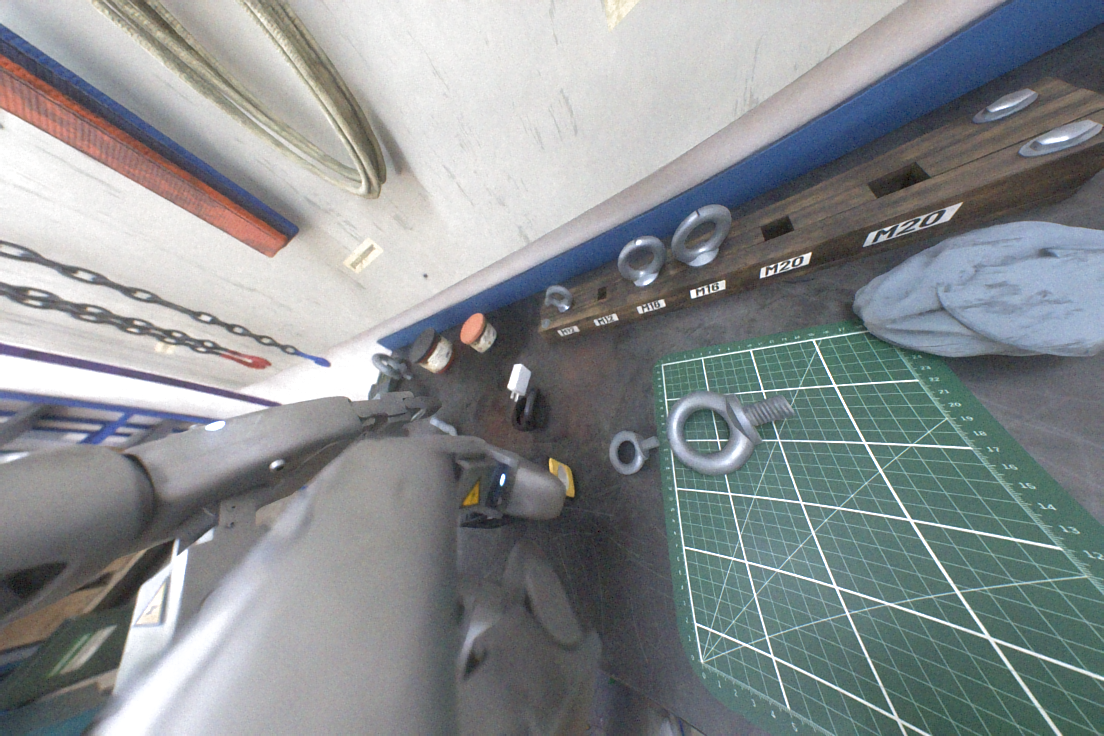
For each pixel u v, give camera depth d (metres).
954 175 0.269
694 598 0.257
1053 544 0.202
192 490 0.144
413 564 0.051
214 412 2.234
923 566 0.213
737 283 0.348
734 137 0.370
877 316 0.257
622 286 0.424
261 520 3.064
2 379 1.816
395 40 0.310
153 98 0.414
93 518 0.125
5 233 0.698
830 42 0.283
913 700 0.199
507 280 0.618
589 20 0.277
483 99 0.331
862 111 0.343
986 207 0.271
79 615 2.686
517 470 0.129
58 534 0.120
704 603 0.252
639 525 0.306
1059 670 0.189
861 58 0.323
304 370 1.297
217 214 0.454
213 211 0.451
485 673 0.064
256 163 0.450
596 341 0.462
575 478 0.373
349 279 0.636
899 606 0.211
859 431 0.250
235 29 0.338
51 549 0.120
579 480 0.368
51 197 0.591
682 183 0.416
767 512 0.255
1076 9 0.308
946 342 0.237
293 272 0.646
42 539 0.119
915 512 0.222
